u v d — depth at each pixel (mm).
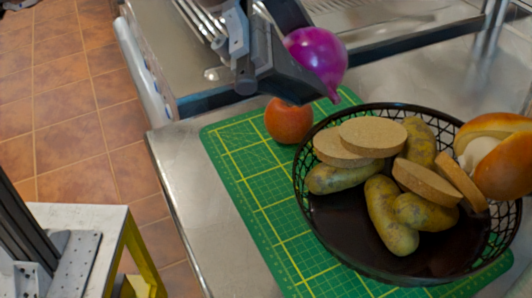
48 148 1796
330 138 480
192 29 732
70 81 2190
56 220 920
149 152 542
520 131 351
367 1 803
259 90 268
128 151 1769
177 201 476
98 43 2490
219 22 748
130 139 1825
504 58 690
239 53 238
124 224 925
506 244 362
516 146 346
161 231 1461
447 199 373
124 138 1831
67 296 768
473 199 388
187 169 513
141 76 842
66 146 1802
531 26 725
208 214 461
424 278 341
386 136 450
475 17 764
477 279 386
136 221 1495
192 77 619
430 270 395
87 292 787
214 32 719
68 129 1889
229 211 464
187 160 524
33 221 738
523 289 241
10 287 778
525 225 433
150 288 1143
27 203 957
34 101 2068
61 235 842
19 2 611
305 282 395
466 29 777
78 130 1881
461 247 413
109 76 2207
